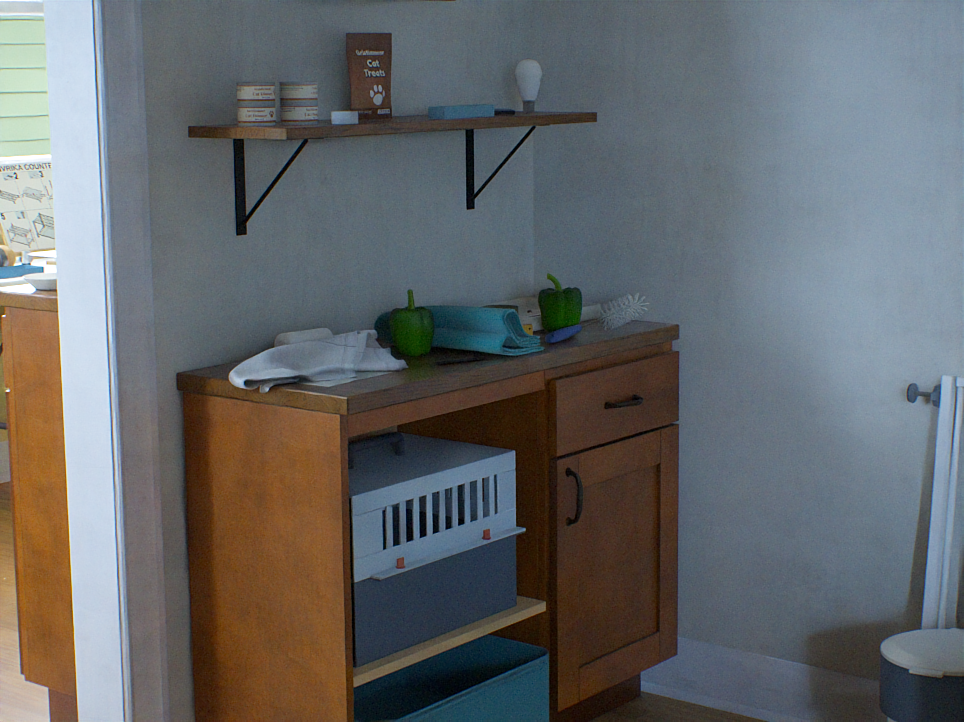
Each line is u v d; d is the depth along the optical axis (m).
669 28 3.743
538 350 3.427
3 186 5.840
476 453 3.413
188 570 3.311
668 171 3.790
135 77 3.084
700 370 3.806
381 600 3.174
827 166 3.564
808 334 3.639
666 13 3.742
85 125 3.074
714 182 3.725
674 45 3.741
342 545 3.042
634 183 3.846
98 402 3.149
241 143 3.311
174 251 3.214
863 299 3.554
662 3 3.745
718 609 3.857
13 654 4.274
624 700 3.902
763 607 3.788
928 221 3.449
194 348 3.273
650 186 3.822
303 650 3.133
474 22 3.801
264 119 3.174
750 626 3.814
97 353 3.133
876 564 3.613
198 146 3.236
